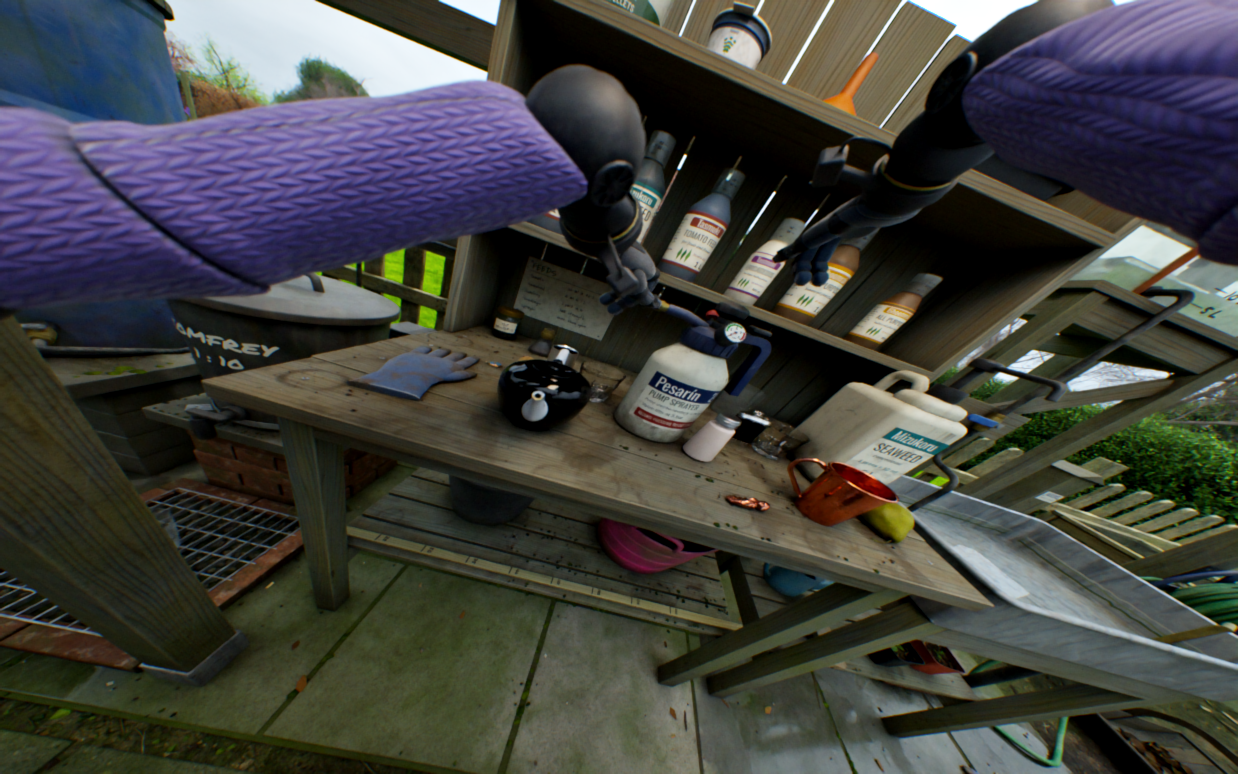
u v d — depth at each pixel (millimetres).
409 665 723
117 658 575
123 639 454
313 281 671
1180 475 3053
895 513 487
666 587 817
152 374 775
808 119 443
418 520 757
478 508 733
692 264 621
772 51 529
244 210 123
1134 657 520
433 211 150
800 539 414
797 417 944
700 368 451
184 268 125
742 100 453
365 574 863
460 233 176
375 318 707
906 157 230
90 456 293
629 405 522
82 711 539
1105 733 1146
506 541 784
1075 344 966
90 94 560
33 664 561
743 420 613
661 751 733
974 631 520
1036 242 540
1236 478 2860
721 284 748
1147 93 126
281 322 604
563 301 805
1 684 533
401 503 784
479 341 704
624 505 372
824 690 992
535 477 357
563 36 456
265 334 609
